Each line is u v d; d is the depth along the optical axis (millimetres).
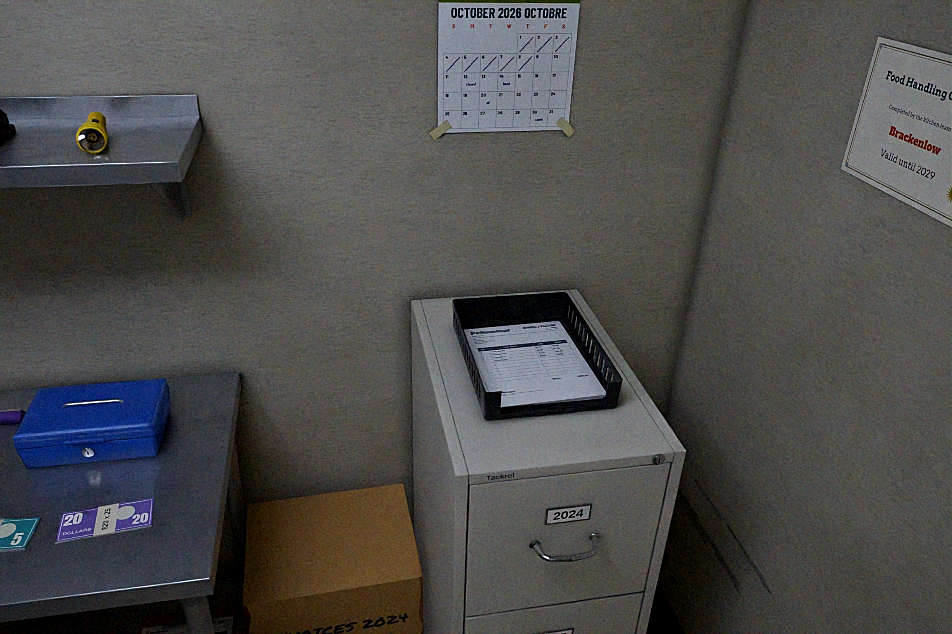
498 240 1672
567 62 1500
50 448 1385
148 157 1192
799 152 1382
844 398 1305
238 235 1550
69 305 1555
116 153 1204
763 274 1525
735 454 1685
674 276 1811
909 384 1153
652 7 1482
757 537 1617
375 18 1393
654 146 1631
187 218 1512
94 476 1393
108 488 1366
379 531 1772
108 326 1595
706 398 1801
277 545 1725
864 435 1261
